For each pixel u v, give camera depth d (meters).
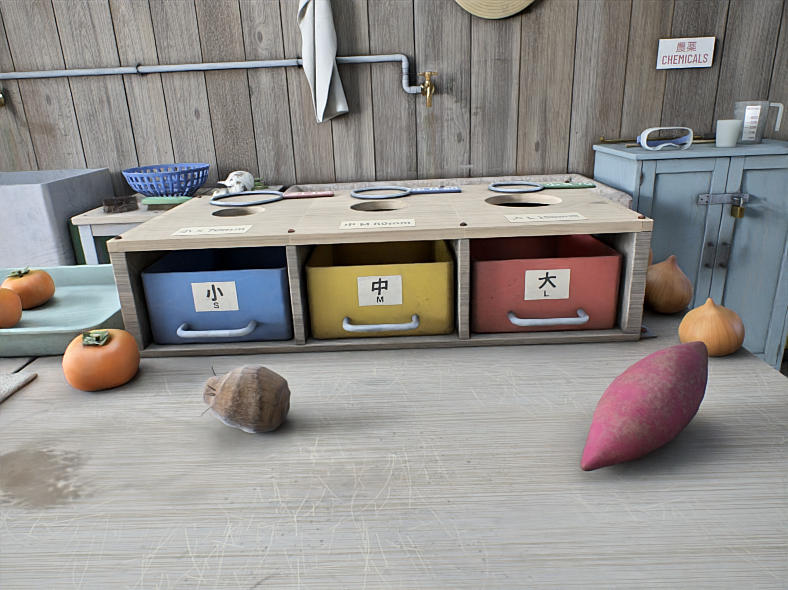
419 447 0.468
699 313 0.602
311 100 2.139
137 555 0.368
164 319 0.654
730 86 2.107
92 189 2.043
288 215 0.710
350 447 0.473
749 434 0.466
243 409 0.474
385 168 2.222
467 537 0.371
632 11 2.025
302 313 0.639
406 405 0.533
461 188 0.858
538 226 0.602
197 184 1.999
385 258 0.902
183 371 0.622
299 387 0.576
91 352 0.571
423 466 0.444
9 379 0.610
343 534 0.378
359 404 0.539
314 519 0.393
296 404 0.544
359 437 0.486
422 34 2.061
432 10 2.030
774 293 1.961
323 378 0.593
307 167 2.223
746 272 1.937
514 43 2.066
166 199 1.761
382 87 2.123
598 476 0.424
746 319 1.994
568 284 0.634
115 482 0.441
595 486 0.413
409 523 0.385
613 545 0.359
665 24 2.036
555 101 2.133
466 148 2.195
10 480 0.447
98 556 0.369
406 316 0.649
